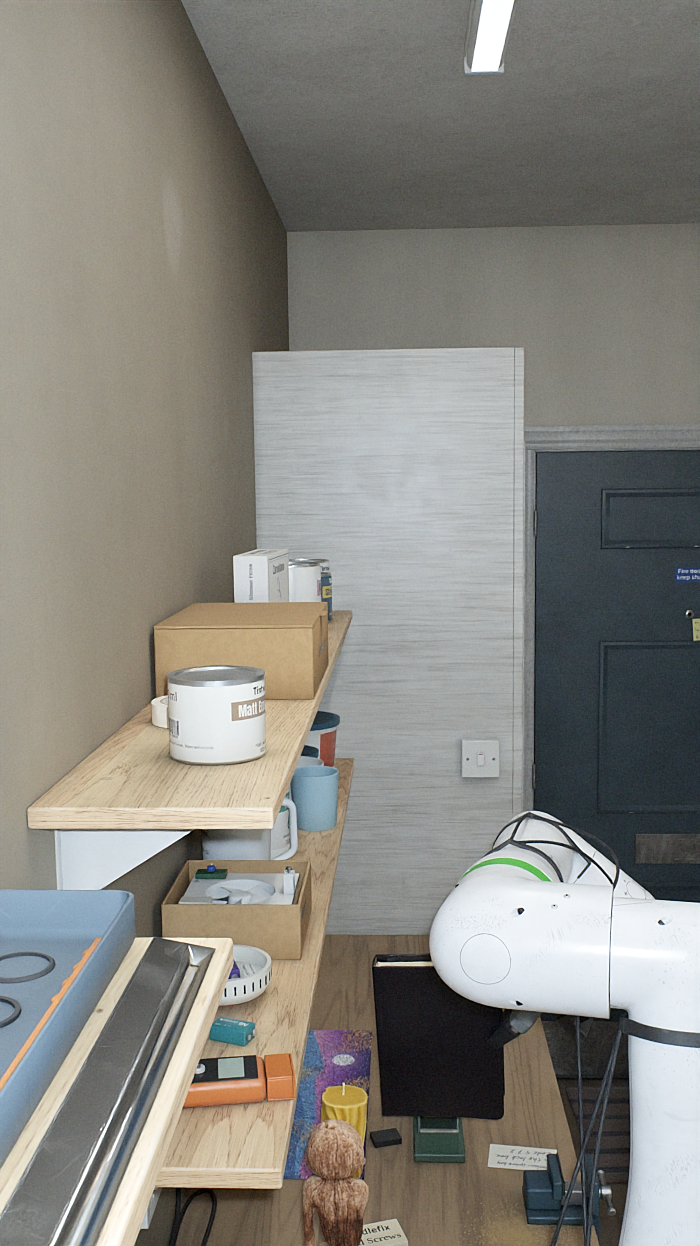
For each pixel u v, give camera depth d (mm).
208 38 1914
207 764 1156
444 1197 1697
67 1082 580
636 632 3487
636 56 2019
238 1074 1163
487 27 1756
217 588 2071
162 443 1605
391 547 2618
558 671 3512
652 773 3538
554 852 1412
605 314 3375
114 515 1335
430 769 2678
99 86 1280
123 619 1374
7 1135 507
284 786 1100
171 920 1510
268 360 2578
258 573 1823
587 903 1083
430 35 1914
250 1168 1048
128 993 662
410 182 2847
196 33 1892
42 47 1075
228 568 2204
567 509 3450
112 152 1336
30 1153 518
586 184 2886
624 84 2161
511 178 2821
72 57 1174
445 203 3064
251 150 2557
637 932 1062
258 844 1732
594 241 3351
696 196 3019
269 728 1333
